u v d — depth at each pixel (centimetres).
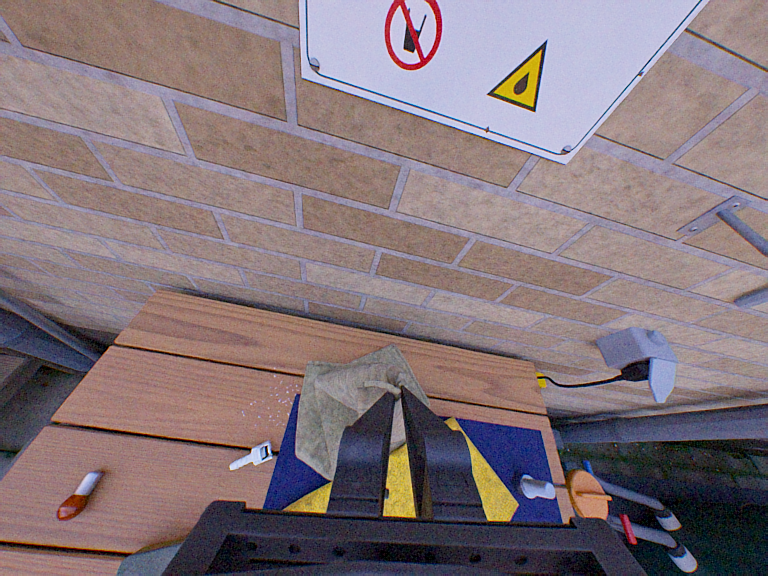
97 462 29.7
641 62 15.3
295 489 32.8
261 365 40.8
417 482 12.3
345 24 15.3
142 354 37.6
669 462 143.3
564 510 39.0
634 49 14.9
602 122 18.2
